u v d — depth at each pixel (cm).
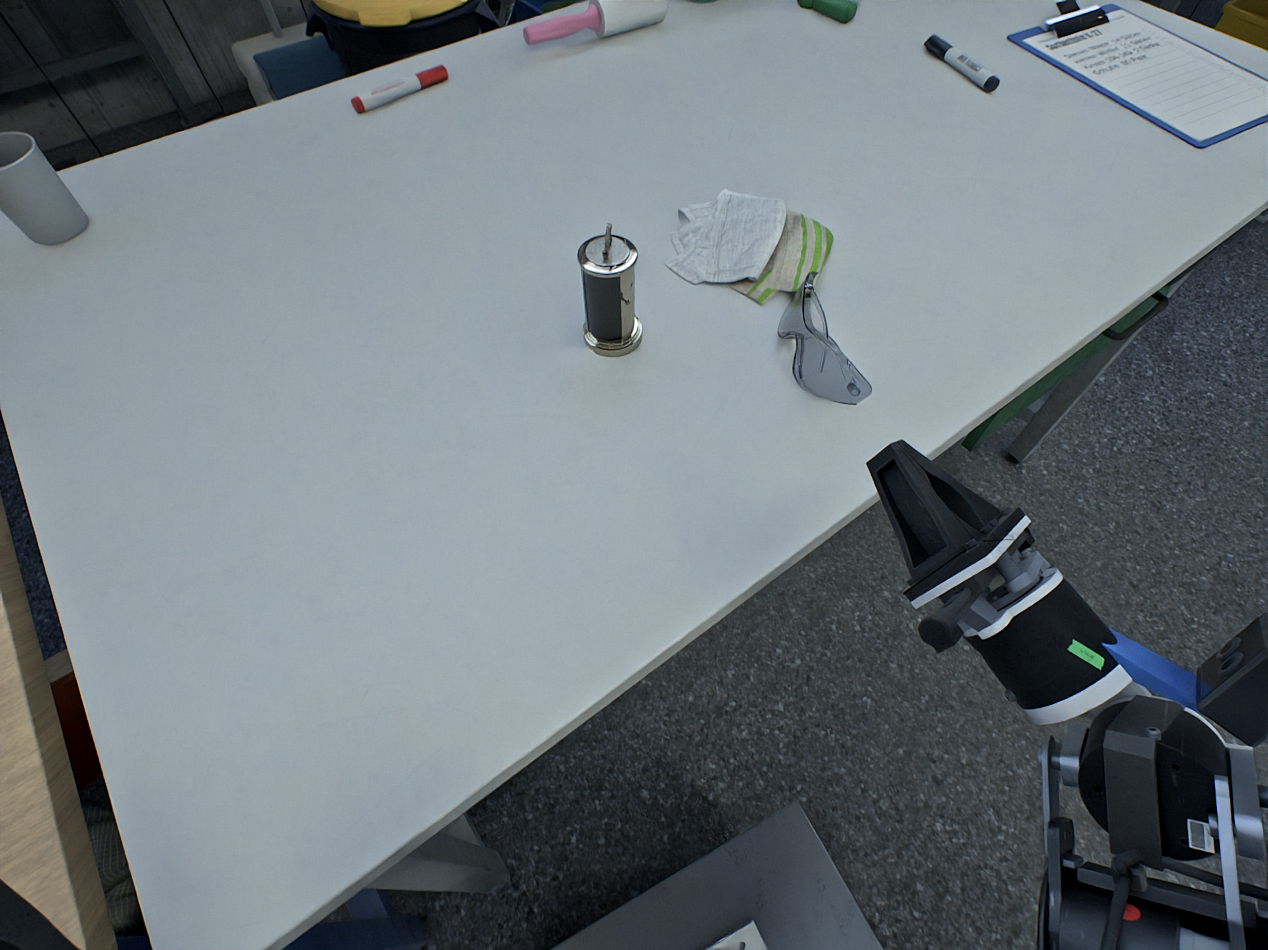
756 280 67.4
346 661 47.5
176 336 64.8
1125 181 79.1
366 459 57.0
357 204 76.2
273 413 59.7
